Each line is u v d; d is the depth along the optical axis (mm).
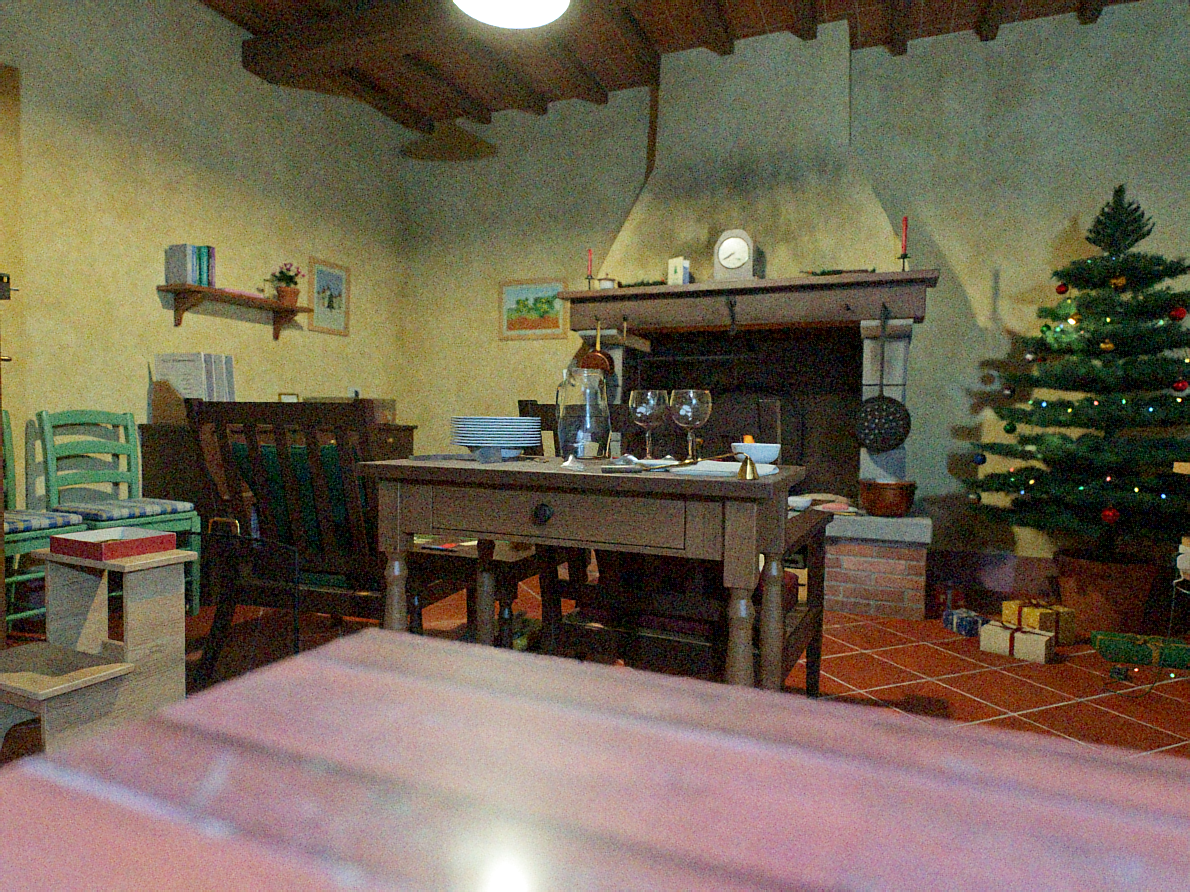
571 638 1980
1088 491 2671
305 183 4210
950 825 239
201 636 2080
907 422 3259
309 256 4231
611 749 290
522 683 361
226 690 346
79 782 258
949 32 3739
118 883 203
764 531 1276
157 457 3291
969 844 228
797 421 4017
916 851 224
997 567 3746
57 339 2985
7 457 2717
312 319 4269
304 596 2323
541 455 1882
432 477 1311
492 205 4830
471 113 4660
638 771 273
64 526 2589
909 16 3598
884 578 3194
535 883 206
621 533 1217
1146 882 211
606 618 1982
